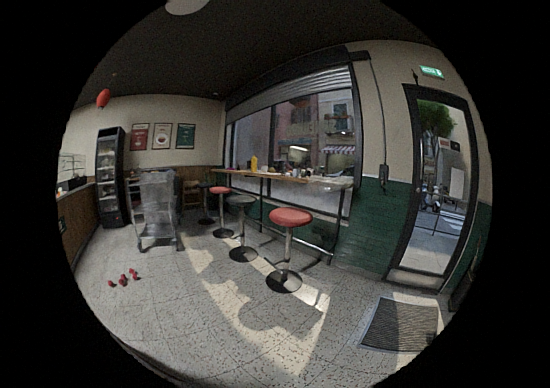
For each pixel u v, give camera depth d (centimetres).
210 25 62.2
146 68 90.5
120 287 48.6
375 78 84.4
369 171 115.8
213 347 42.8
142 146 204.7
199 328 56.3
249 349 47.8
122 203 166.3
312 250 170.6
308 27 76.9
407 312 46.0
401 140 86.5
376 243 112.1
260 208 231.7
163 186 172.7
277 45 121.2
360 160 116.7
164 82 160.1
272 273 136.8
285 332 65.4
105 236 101.5
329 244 153.0
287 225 98.2
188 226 228.9
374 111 100.1
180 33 55.9
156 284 82.7
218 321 68.8
